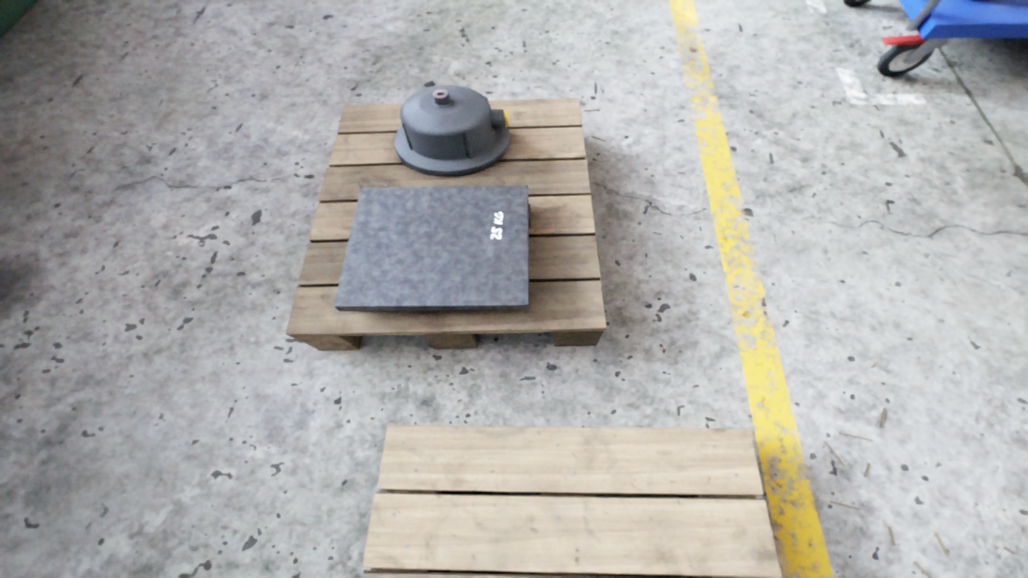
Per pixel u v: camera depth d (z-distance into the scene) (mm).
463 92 983
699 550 666
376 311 874
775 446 866
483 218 893
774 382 926
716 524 682
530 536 681
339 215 991
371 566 667
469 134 966
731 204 1152
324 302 886
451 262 845
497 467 731
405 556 672
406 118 962
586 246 934
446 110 953
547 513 695
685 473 719
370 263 849
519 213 896
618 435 750
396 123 1130
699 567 656
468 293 812
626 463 729
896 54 1296
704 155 1237
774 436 875
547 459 735
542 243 941
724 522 683
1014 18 1177
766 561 657
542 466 730
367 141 1101
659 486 711
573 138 1087
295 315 874
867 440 866
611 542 674
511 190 926
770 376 933
